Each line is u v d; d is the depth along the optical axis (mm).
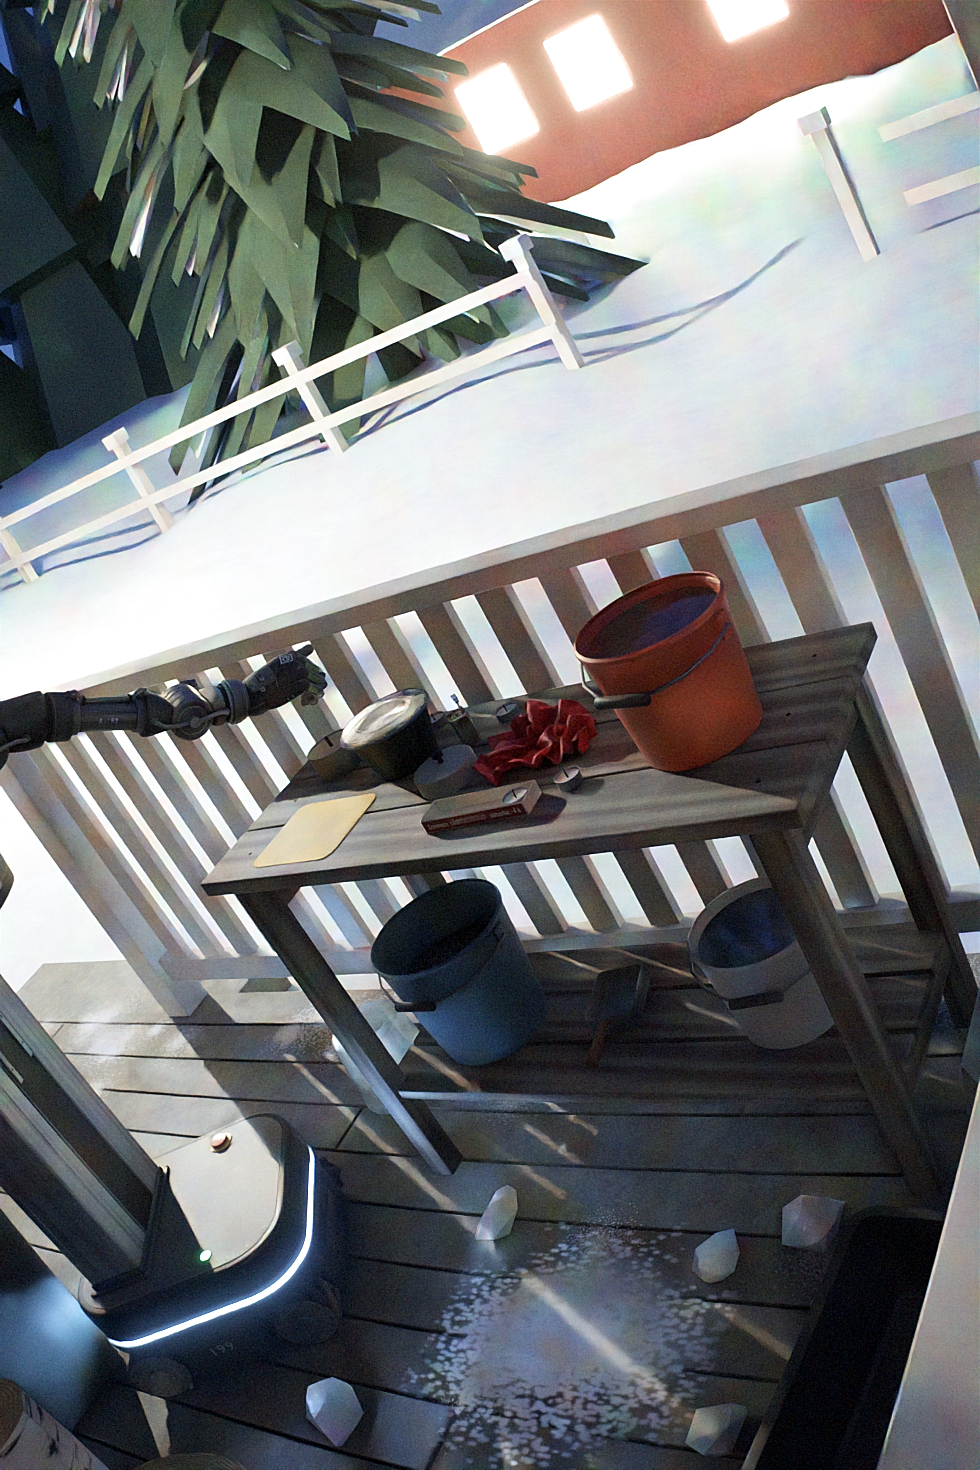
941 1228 1551
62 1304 2140
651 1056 1994
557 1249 2026
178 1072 3075
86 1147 2082
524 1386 1810
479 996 2104
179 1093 2990
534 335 8636
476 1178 2269
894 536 1719
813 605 1839
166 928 3145
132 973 3977
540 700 2045
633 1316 1834
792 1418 1432
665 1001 2094
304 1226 2082
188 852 2920
